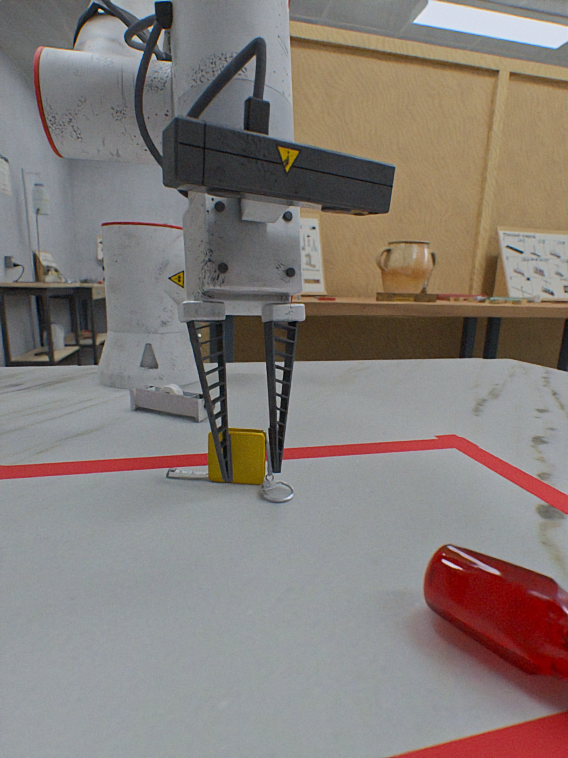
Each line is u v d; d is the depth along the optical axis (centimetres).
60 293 351.2
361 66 153.3
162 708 13.5
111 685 14.2
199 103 20.6
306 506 26.2
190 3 24.0
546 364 200.5
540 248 174.3
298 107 151.7
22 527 23.1
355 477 30.4
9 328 340.7
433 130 164.2
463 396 54.8
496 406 50.4
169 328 55.2
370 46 150.5
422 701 14.0
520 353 195.9
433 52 155.7
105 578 19.3
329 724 13.1
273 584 19.2
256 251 25.6
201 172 18.4
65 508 25.2
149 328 53.9
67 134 33.4
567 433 41.3
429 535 23.4
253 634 16.5
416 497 27.7
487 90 165.3
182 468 31.1
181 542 22.2
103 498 26.5
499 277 174.1
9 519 23.9
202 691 14.1
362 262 169.7
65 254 497.0
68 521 23.8
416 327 181.3
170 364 55.0
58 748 12.3
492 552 22.1
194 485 28.5
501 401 52.8
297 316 28.9
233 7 23.6
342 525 24.2
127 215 549.8
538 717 13.5
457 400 52.7
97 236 546.0
